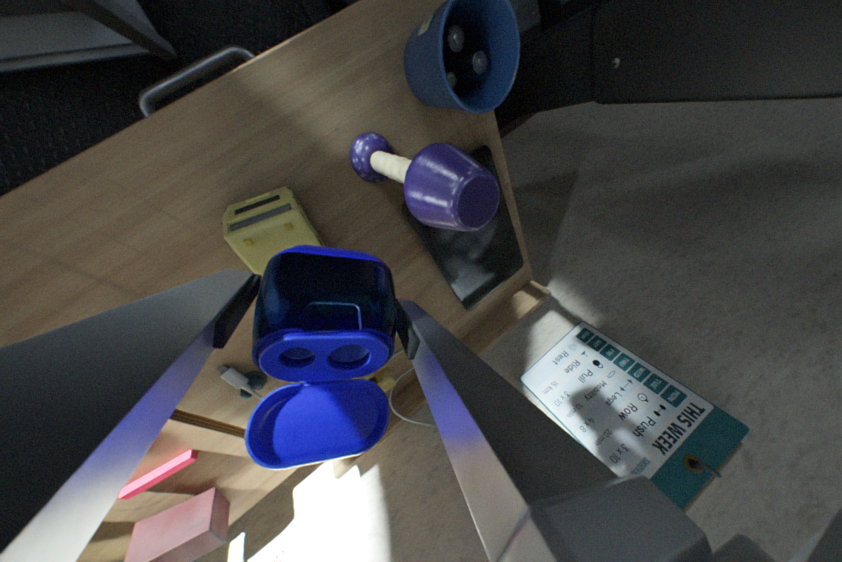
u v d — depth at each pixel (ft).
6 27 1.580
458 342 0.266
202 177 0.624
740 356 1.092
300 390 0.242
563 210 2.113
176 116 0.559
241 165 0.649
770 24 0.528
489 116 0.926
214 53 0.708
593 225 1.883
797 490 0.825
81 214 0.555
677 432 0.940
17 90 1.945
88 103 2.126
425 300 1.184
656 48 0.685
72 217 0.551
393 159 0.631
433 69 0.596
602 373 1.152
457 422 0.174
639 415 1.011
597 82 0.849
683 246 1.510
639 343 1.270
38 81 1.971
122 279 0.635
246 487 1.245
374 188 0.839
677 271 1.428
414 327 0.271
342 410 0.247
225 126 0.603
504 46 0.644
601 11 0.727
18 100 1.965
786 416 0.935
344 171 0.772
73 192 0.536
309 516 1.335
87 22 1.705
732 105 2.154
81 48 1.738
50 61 1.728
